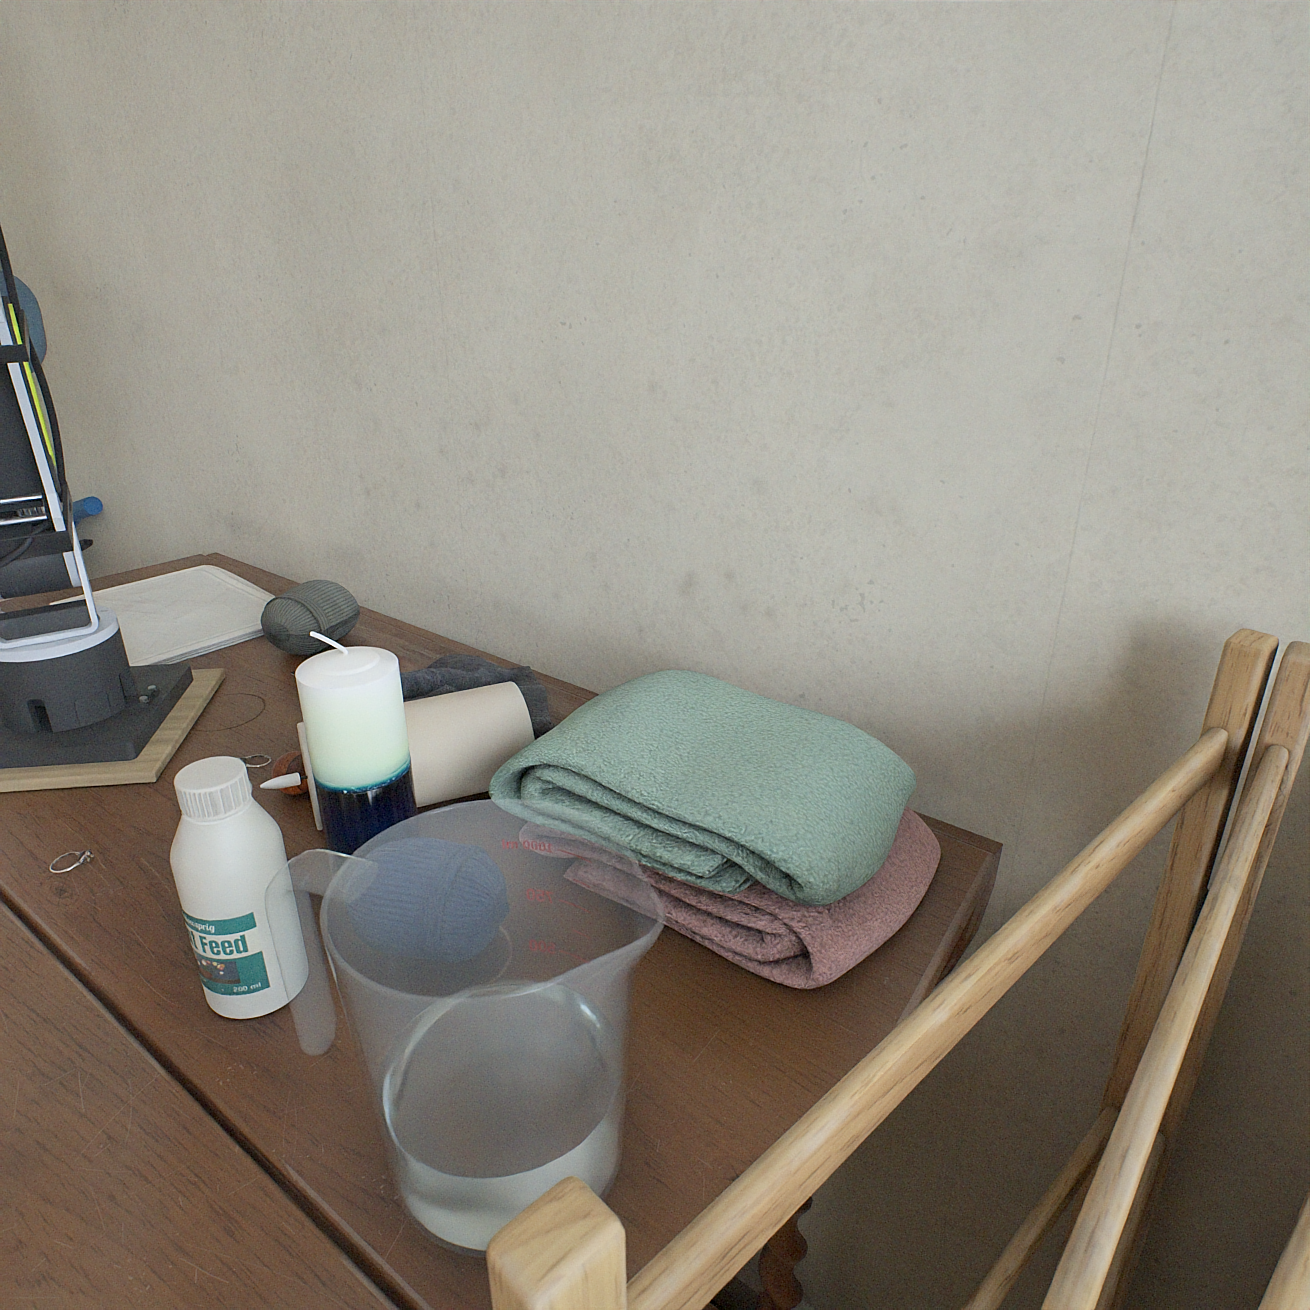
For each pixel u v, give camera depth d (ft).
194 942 1.553
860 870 1.626
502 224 2.510
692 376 2.293
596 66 2.177
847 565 2.197
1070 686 1.961
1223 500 1.677
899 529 2.085
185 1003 1.645
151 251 3.667
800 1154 0.890
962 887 1.918
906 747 2.260
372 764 1.792
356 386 3.137
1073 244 1.691
